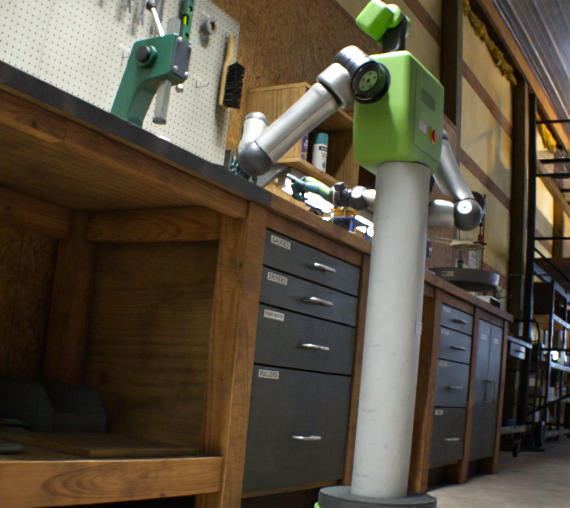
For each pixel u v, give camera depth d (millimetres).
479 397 3921
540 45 8067
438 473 3606
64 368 2256
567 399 8906
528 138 7892
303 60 3840
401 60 2084
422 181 2114
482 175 7159
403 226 2077
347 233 2482
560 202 9317
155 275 2256
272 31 3581
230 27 3224
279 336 2168
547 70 8655
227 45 3164
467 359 3716
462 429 3670
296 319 2252
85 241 2341
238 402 1974
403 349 2028
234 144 3309
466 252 6681
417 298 2067
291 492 2379
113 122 1547
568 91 9207
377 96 2104
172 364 2169
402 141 2068
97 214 2329
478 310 3846
